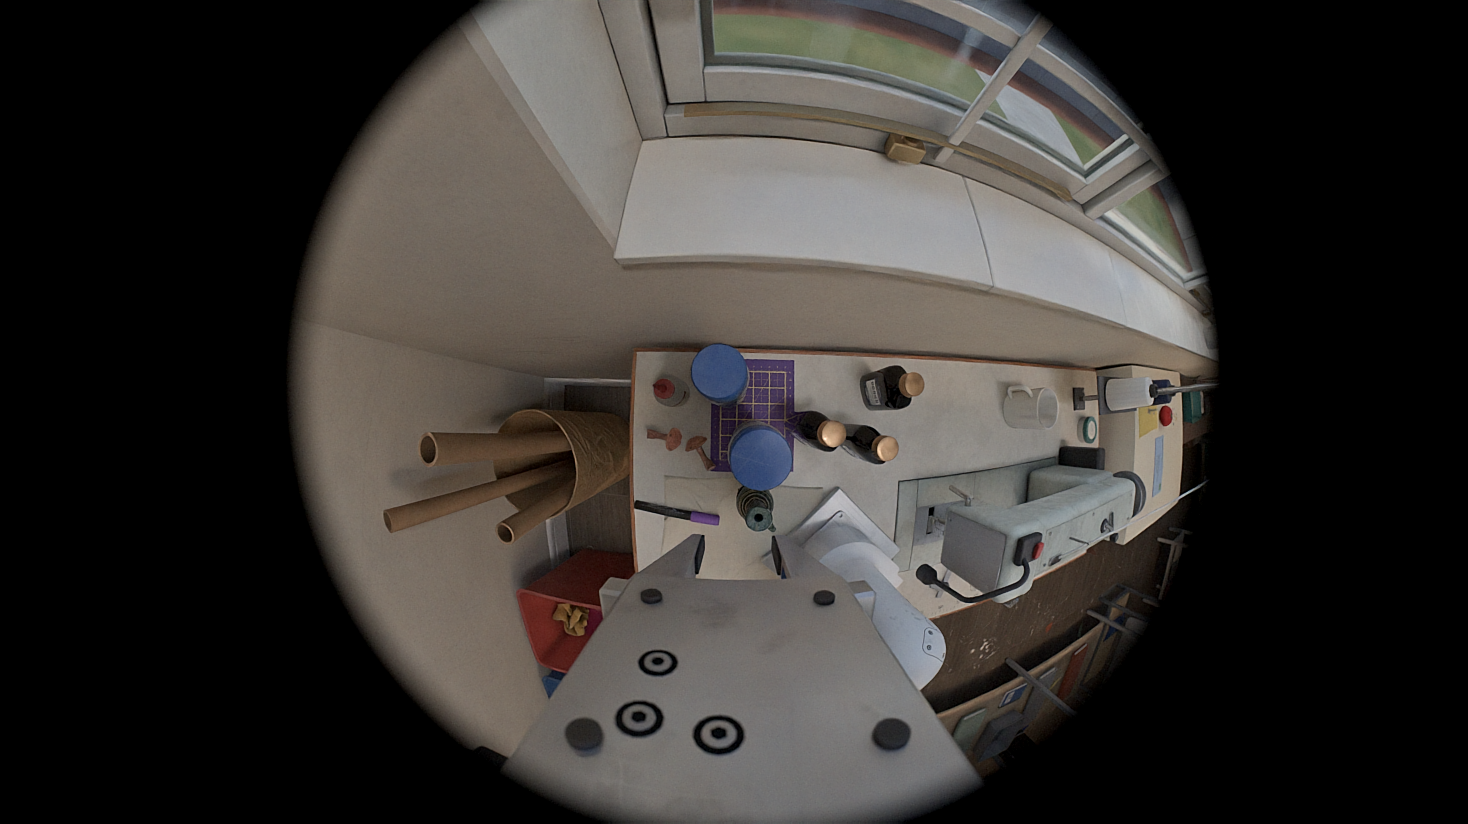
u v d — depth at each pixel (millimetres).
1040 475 448
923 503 473
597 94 118
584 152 125
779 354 493
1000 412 501
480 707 369
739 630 57
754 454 275
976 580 281
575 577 857
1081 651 891
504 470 708
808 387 489
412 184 82
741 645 52
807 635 55
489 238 153
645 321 377
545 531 995
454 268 180
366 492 296
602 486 887
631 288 270
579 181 128
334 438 238
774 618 62
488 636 532
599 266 221
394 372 399
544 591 717
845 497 455
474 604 528
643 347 488
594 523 1153
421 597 362
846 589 74
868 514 470
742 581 82
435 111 53
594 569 948
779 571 142
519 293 255
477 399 696
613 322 377
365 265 127
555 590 740
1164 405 416
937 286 242
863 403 490
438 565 449
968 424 495
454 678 344
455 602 462
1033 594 1177
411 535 392
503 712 435
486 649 501
